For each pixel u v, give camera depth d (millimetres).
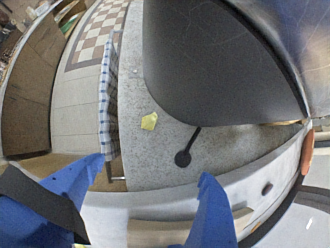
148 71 119
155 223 71
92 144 905
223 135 208
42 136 610
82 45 927
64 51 865
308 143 123
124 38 185
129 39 187
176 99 108
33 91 445
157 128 185
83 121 902
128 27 188
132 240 55
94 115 929
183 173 187
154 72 101
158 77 102
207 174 61
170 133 188
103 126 255
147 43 79
